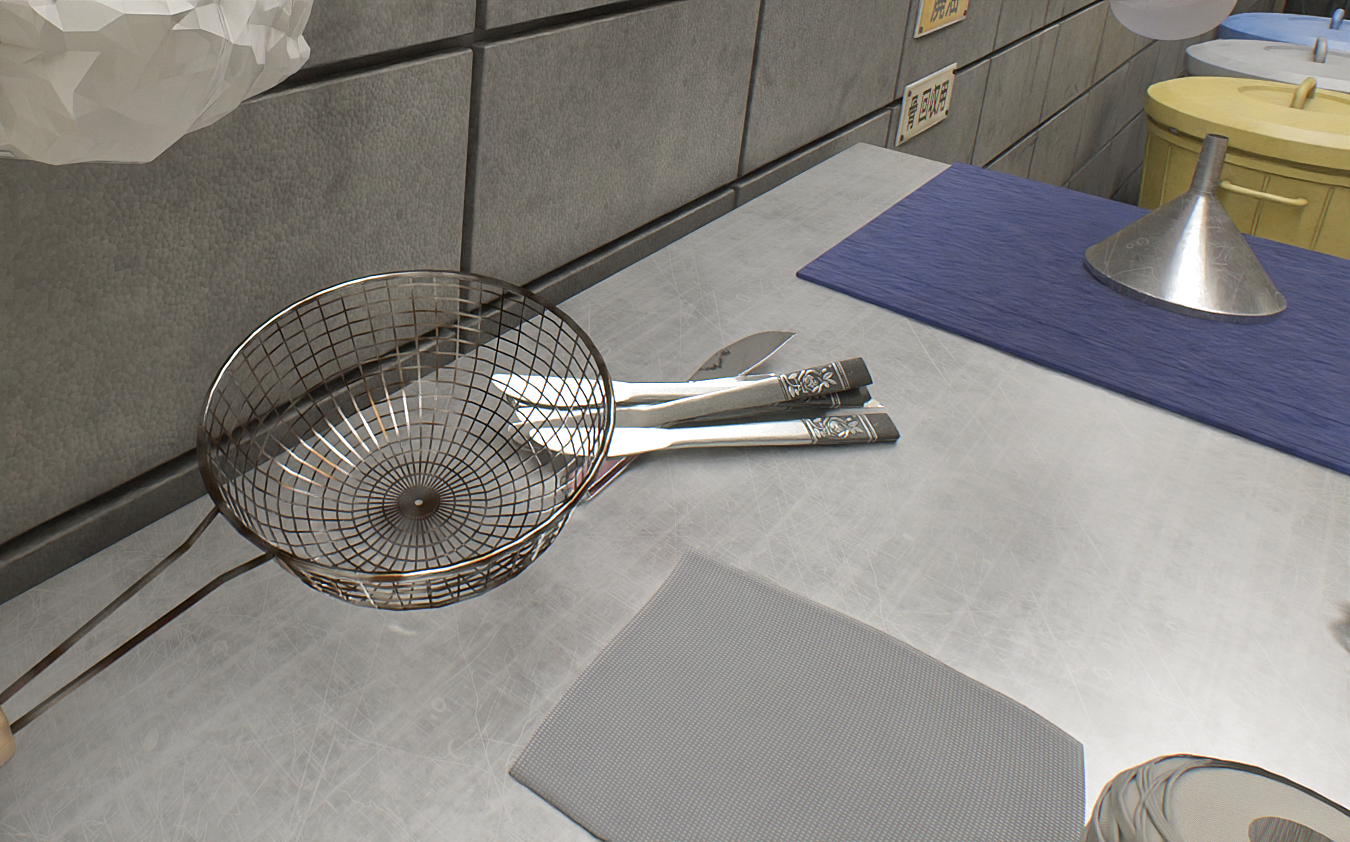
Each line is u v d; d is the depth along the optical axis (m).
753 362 0.620
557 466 0.539
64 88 0.320
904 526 0.502
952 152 1.447
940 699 0.403
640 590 0.456
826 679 0.411
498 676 0.409
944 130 1.395
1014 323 0.698
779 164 1.020
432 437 0.530
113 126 0.337
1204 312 0.710
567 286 0.770
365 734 0.382
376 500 0.509
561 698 0.398
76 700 0.392
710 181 0.908
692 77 0.842
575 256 0.769
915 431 0.579
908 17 1.199
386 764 0.370
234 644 0.420
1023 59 1.627
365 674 0.408
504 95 0.663
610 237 0.801
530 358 0.642
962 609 0.451
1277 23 2.768
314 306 0.577
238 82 0.384
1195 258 0.725
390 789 0.361
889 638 0.432
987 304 0.724
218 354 0.533
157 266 0.493
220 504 0.424
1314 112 1.908
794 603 0.449
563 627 0.434
